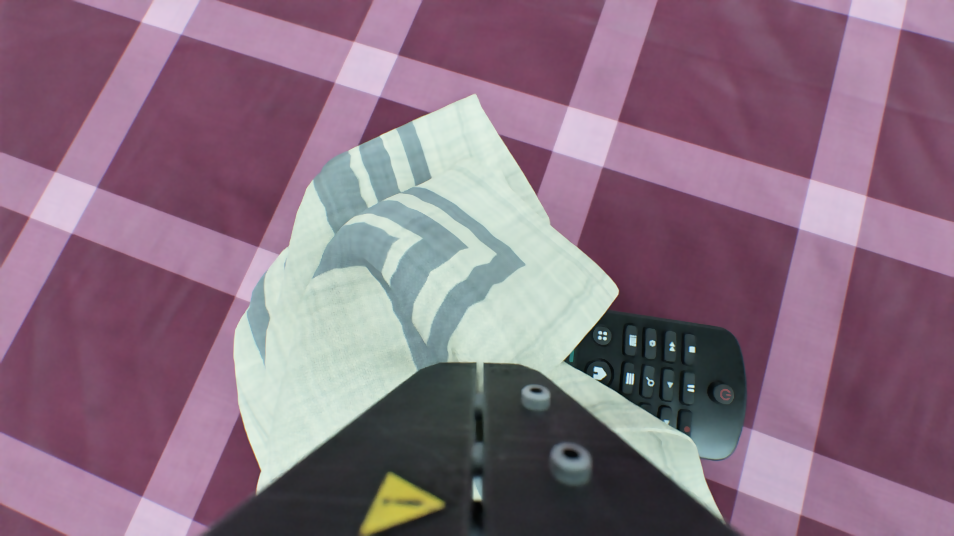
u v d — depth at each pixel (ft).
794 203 0.534
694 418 0.424
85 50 0.627
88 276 0.557
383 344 0.421
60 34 0.634
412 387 0.270
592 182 0.552
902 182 0.533
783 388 0.492
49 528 0.498
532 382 0.282
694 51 0.582
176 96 0.604
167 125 0.596
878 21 0.578
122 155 0.590
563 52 0.590
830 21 0.581
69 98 0.612
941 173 0.533
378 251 0.364
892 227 0.523
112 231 0.568
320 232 0.455
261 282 0.462
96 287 0.554
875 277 0.512
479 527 0.220
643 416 0.350
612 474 0.179
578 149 0.561
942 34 0.570
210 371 0.526
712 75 0.574
